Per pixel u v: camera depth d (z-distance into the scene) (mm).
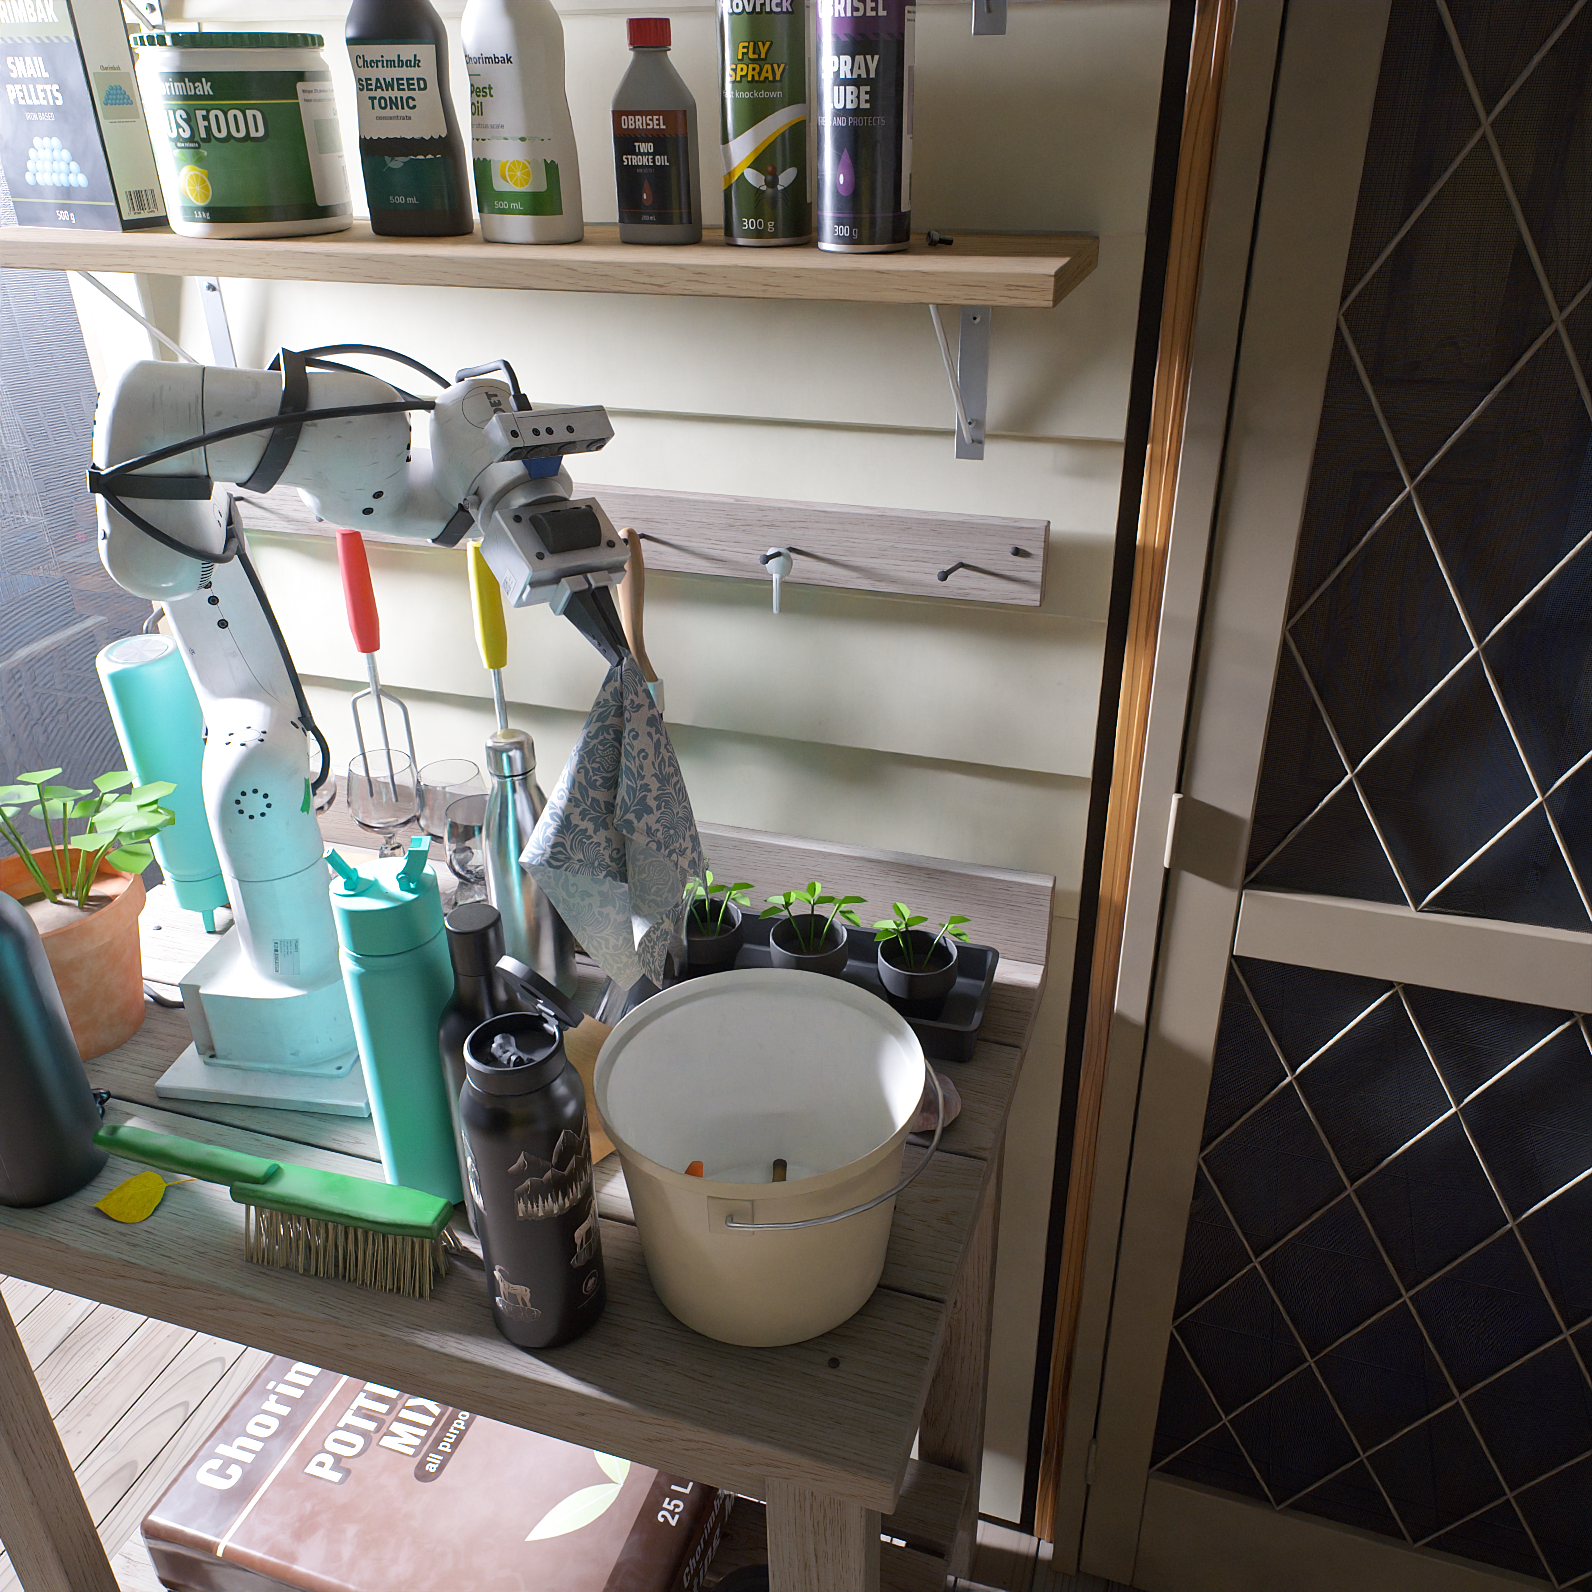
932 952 1230
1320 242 939
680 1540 1371
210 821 1068
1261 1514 1519
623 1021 948
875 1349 906
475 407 985
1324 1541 1506
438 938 933
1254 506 1031
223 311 1269
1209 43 936
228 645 1121
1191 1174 1336
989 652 1197
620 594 1209
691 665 1295
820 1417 862
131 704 1214
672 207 980
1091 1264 1429
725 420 1179
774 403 1147
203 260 1026
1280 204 936
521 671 1359
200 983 1131
